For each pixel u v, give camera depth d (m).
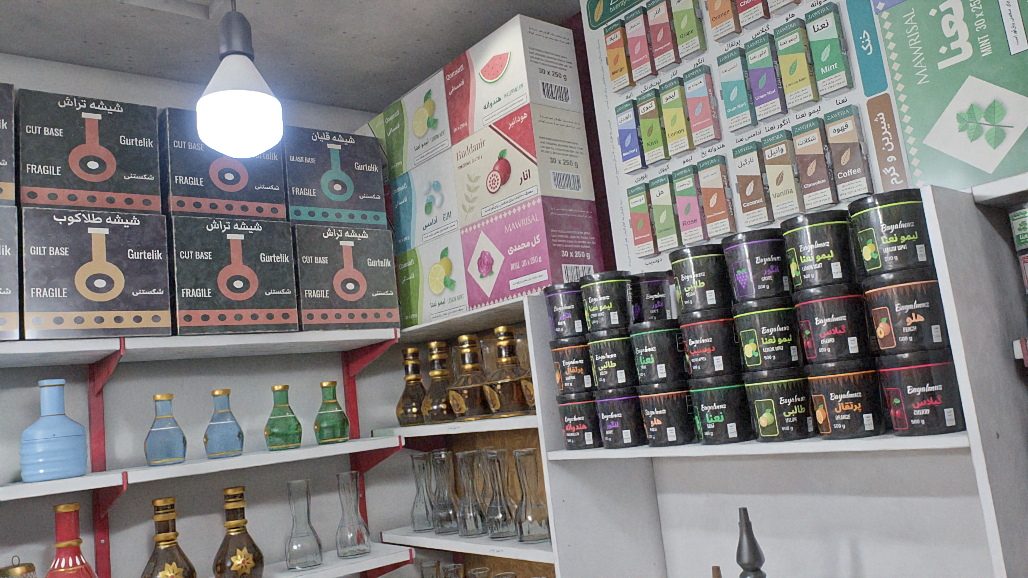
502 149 1.959
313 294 2.066
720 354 1.392
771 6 1.556
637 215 1.828
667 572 1.867
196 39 2.034
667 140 1.760
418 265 2.258
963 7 1.198
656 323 1.493
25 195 1.702
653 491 1.891
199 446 2.104
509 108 1.941
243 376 2.217
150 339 1.785
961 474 1.360
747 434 1.380
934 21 1.232
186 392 2.110
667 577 1.865
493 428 1.942
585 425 1.654
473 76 2.058
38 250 1.663
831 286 1.217
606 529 1.770
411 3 1.984
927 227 1.148
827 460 1.555
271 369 2.273
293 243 2.077
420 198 2.255
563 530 1.690
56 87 2.045
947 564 1.375
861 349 1.209
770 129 1.587
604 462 1.806
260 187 2.049
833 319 1.214
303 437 2.295
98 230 1.748
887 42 1.291
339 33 2.095
